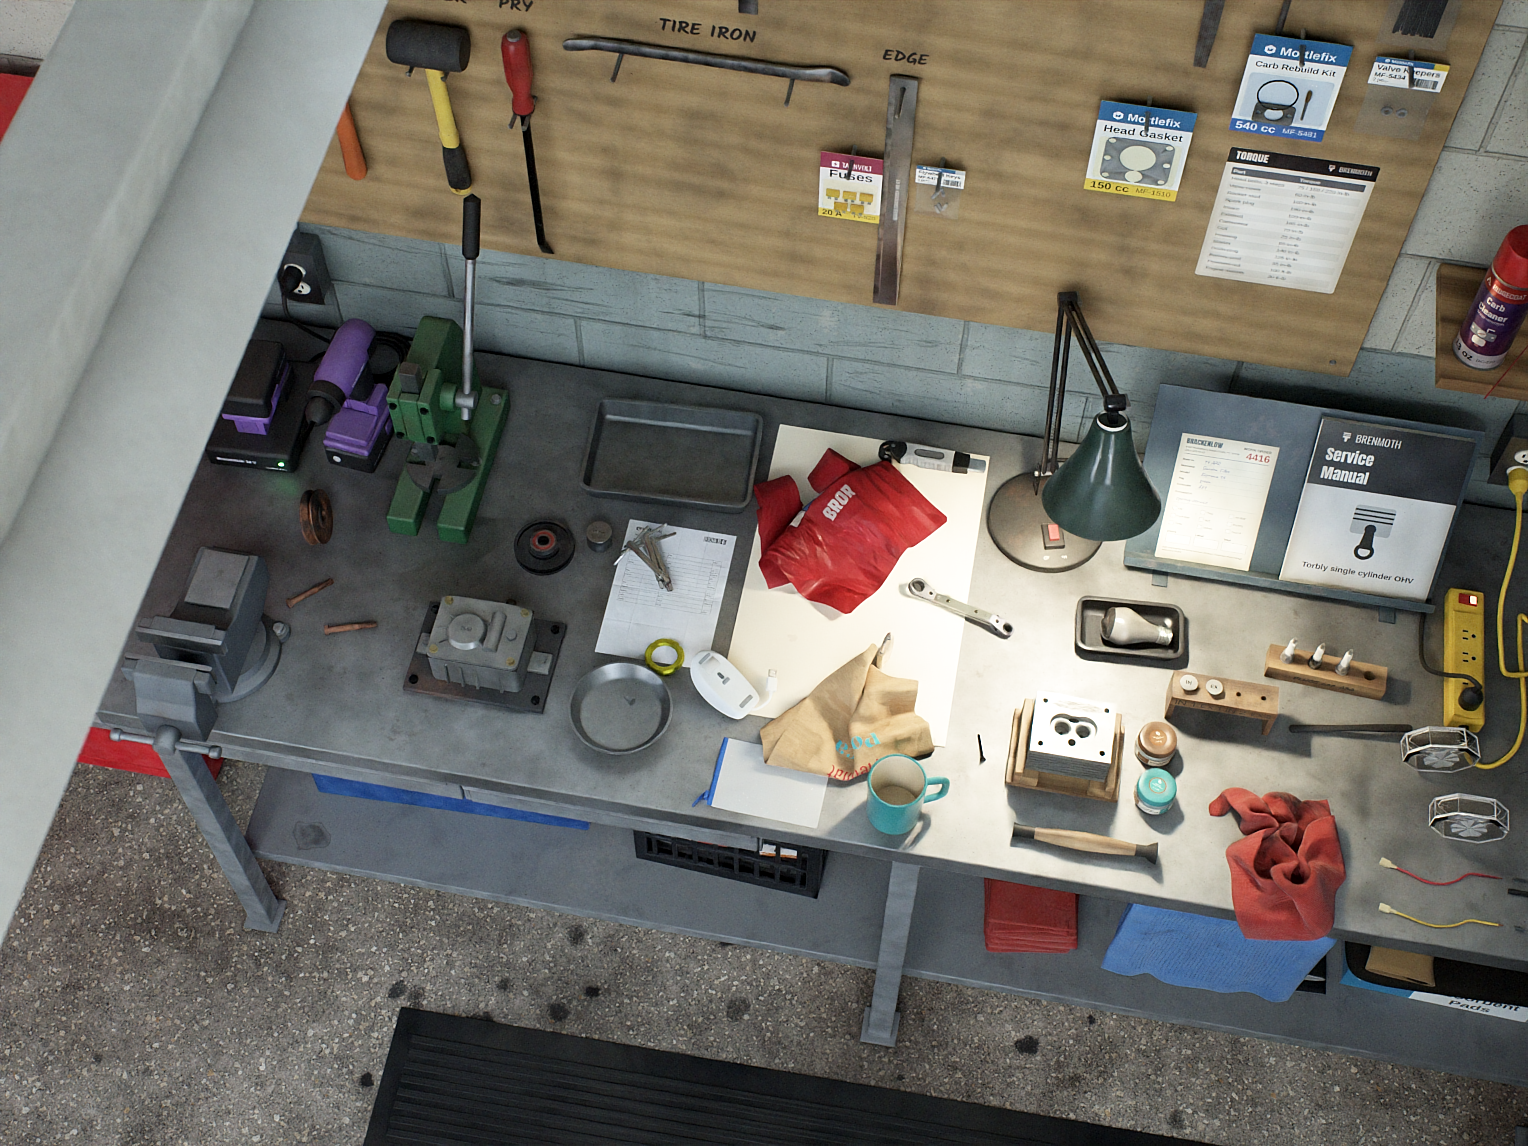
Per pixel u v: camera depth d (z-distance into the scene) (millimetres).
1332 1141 3481
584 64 2662
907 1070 3546
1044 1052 3564
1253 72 2423
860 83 2597
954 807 2833
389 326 3268
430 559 3051
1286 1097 3522
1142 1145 3473
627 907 3495
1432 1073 3546
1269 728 2876
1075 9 2428
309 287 3137
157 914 3698
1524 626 2993
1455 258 2685
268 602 3009
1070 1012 3603
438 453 3084
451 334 2924
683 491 3114
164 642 2783
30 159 1000
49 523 940
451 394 2884
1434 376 2891
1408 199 2587
